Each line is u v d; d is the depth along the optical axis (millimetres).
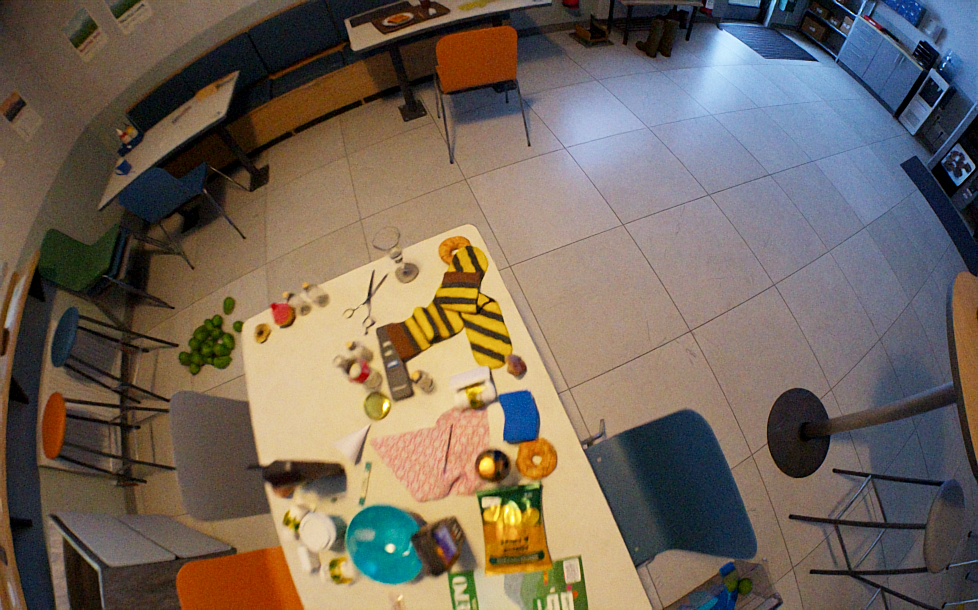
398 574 574
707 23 2817
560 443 705
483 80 1623
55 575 506
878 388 1216
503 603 578
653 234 1724
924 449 987
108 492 1205
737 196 1780
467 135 2147
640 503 876
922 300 1333
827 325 1409
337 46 2212
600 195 1852
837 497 1065
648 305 1576
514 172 1973
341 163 2182
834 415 1227
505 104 2253
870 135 1996
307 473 558
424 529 497
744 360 1415
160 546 952
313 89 2123
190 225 2182
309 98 2172
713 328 1495
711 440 610
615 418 1398
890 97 2025
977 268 1275
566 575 590
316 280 1820
